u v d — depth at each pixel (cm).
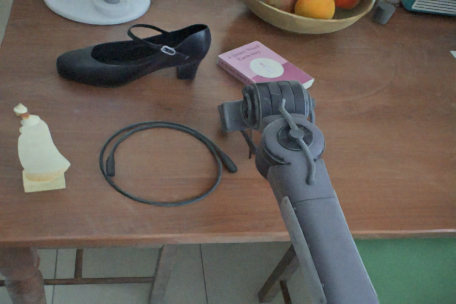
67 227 66.3
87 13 97.9
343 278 47.1
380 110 94.8
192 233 68.9
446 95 101.8
